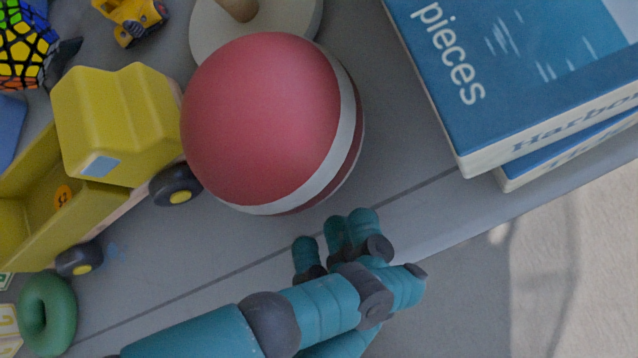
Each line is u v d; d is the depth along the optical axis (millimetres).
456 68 127
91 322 299
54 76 345
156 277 278
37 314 309
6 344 314
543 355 791
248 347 106
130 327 282
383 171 225
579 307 777
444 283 896
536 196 194
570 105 112
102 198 236
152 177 251
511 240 852
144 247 286
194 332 105
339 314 123
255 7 252
